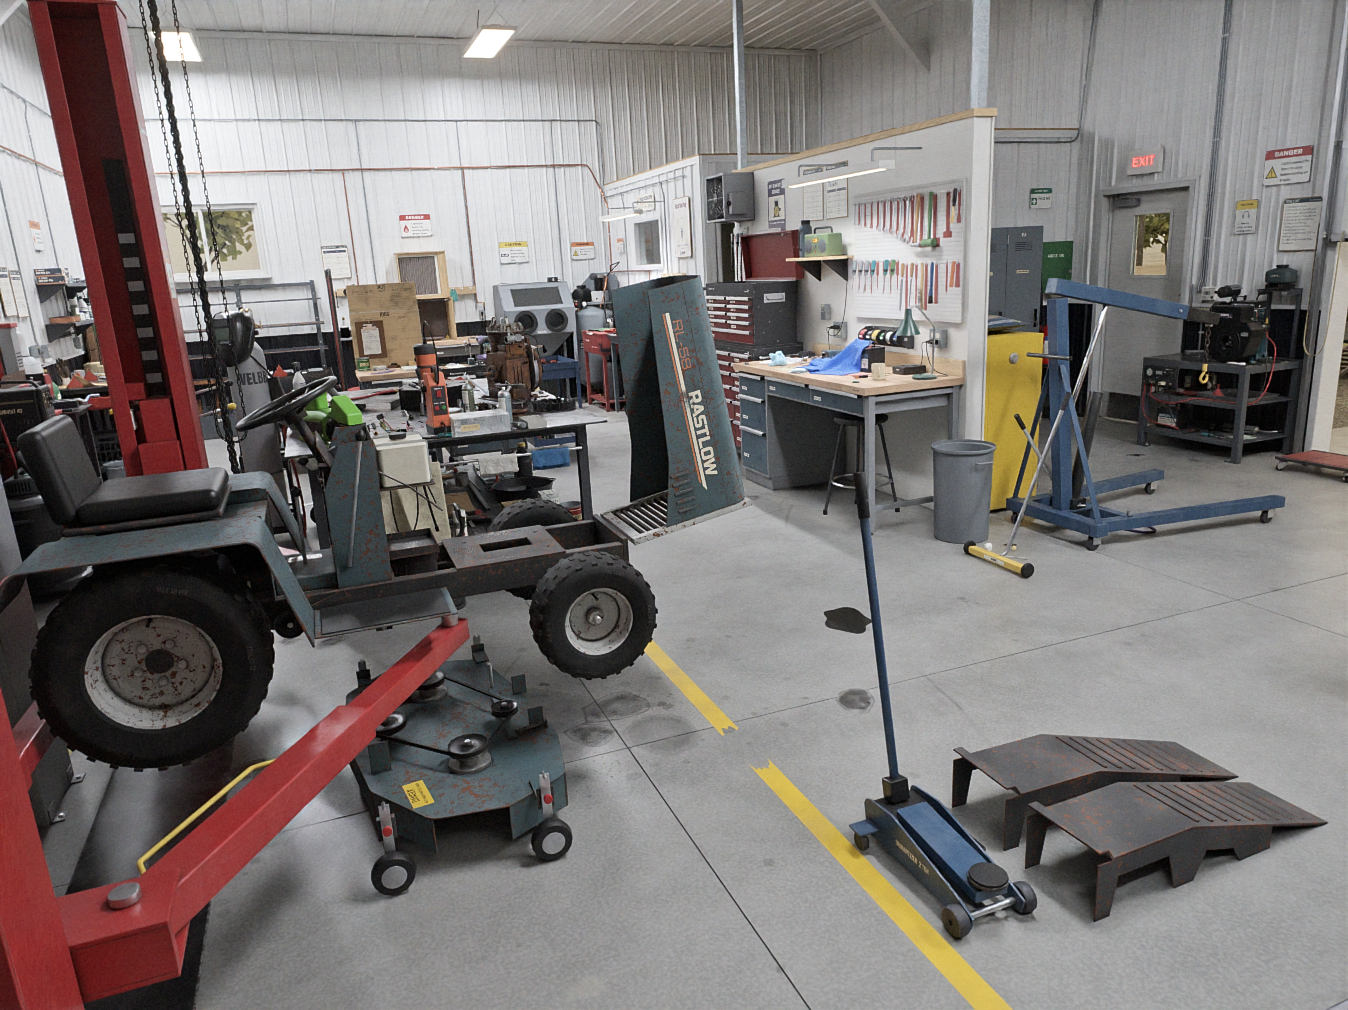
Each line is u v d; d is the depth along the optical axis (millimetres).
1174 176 7676
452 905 2509
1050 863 2548
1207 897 2385
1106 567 4820
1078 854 2579
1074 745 2828
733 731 3353
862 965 2220
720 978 2204
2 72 8033
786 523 5926
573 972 2247
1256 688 3460
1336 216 6457
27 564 2315
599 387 11809
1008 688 3565
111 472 7691
